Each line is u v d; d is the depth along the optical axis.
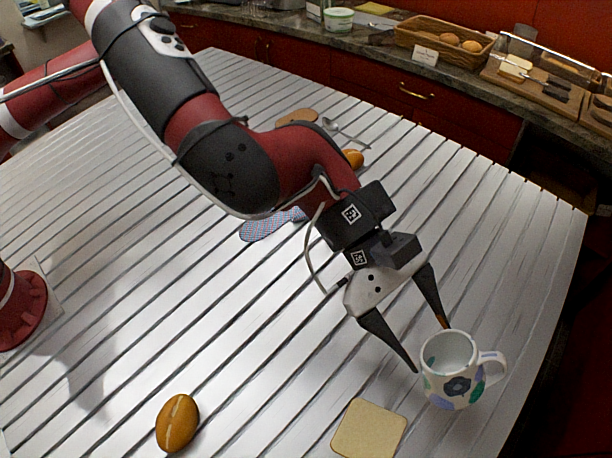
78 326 0.632
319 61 1.449
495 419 0.508
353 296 0.435
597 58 1.116
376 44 1.225
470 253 0.732
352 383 0.568
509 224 0.782
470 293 0.669
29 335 0.598
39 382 0.549
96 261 0.737
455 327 0.624
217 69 1.326
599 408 0.772
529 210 0.810
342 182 0.429
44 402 0.526
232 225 0.797
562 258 0.712
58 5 2.386
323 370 0.584
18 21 2.115
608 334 0.947
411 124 1.044
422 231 0.774
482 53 1.060
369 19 1.438
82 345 0.606
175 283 0.700
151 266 0.728
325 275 0.708
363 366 0.586
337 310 0.657
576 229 0.766
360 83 1.388
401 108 1.336
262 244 0.761
